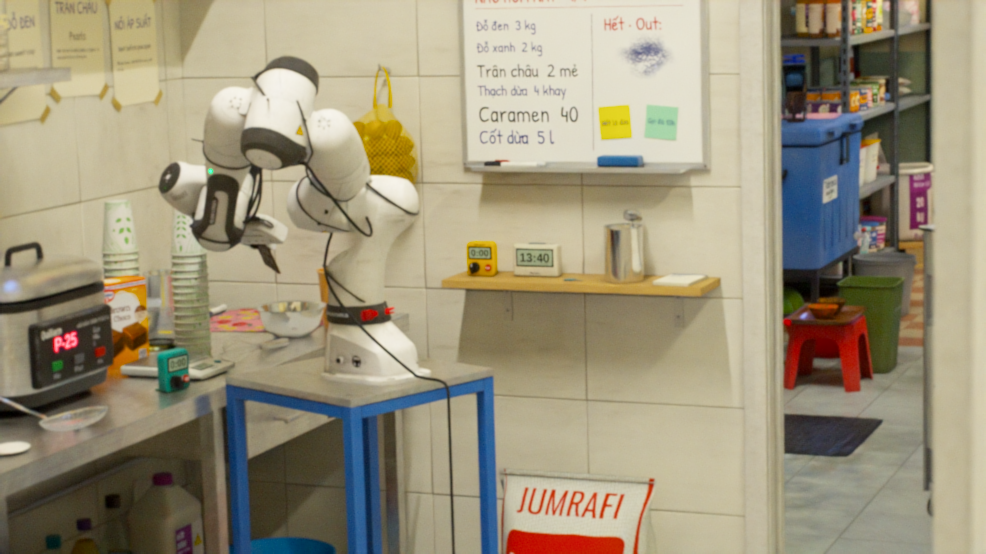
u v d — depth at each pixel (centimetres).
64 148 479.4
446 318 509.3
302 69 387.9
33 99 467.2
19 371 396.5
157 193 517.1
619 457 497.9
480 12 493.2
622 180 487.6
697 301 485.2
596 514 474.7
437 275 508.5
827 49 1159.7
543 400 503.1
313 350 460.3
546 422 503.6
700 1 472.9
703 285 471.1
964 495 125.3
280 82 385.8
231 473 422.6
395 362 409.3
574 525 475.2
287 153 383.0
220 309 513.0
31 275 399.8
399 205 409.5
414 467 518.4
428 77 501.9
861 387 824.4
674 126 479.6
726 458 488.1
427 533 519.8
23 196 465.2
